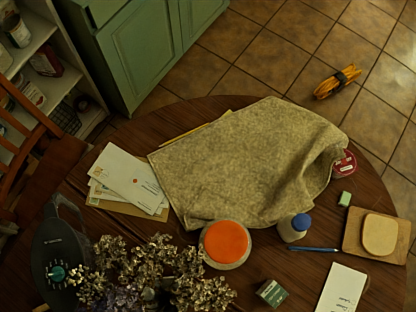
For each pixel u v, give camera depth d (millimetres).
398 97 1883
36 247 655
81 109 1714
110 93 1638
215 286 631
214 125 997
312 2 2067
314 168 970
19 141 1351
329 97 1875
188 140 990
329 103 1864
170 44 1675
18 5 1163
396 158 1778
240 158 973
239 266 902
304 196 924
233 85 1890
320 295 879
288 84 1894
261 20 2018
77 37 1255
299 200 931
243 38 1978
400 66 1944
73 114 1690
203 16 1777
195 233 926
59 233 664
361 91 1889
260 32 1992
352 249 901
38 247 655
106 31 1178
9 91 995
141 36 1400
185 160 971
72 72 1439
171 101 1862
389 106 1865
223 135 988
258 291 849
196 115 1020
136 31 1345
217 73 1910
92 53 1308
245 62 1932
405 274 890
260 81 1900
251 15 2028
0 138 1064
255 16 2026
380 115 1848
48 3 1009
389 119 1842
